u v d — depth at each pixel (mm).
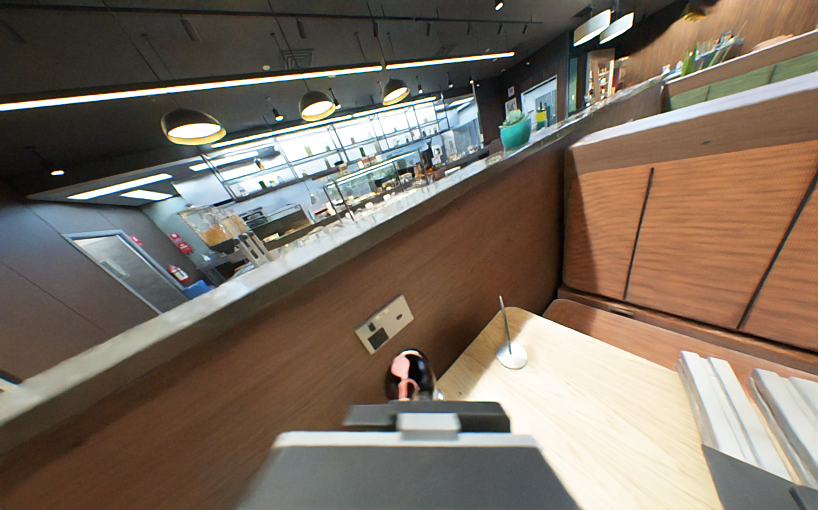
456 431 68
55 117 1889
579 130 725
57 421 162
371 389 379
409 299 394
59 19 1260
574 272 751
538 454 63
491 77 6442
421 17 2517
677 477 231
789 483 186
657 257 551
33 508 178
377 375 382
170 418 220
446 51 3585
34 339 1872
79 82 1670
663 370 316
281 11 1757
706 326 545
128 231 3625
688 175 464
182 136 1360
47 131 2000
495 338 470
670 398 287
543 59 5587
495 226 522
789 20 5218
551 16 3909
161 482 225
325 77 2946
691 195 469
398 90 2053
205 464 247
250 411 265
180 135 1340
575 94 5957
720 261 468
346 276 308
